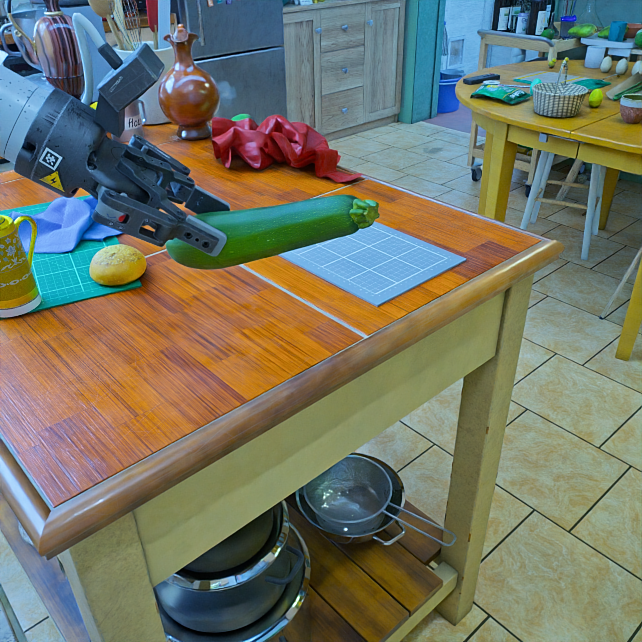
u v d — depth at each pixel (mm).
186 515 646
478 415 1068
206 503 660
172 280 837
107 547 578
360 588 1234
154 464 557
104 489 534
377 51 4245
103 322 753
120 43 1377
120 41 1375
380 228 956
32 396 639
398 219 991
